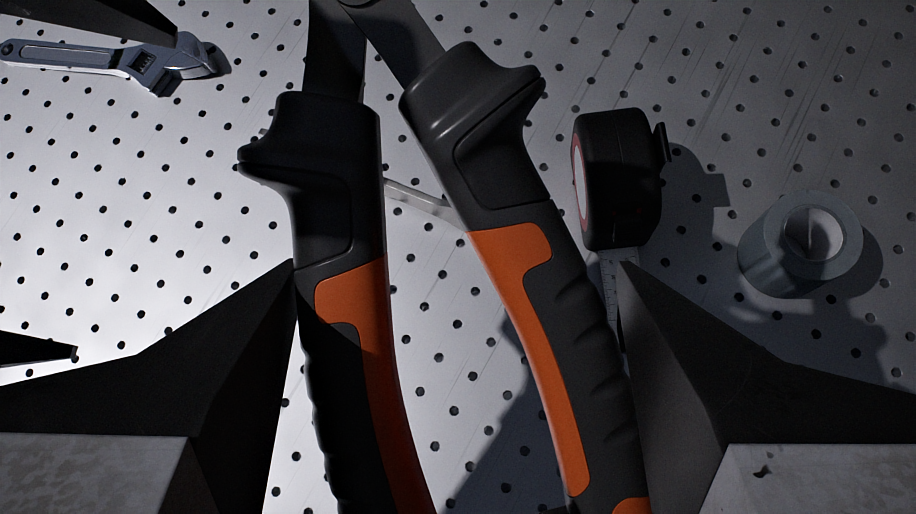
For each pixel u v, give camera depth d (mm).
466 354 422
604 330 132
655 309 118
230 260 459
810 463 80
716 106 448
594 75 465
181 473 81
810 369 99
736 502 80
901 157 424
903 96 435
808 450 81
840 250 363
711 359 102
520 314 129
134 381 95
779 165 432
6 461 80
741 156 437
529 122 466
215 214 470
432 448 416
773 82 448
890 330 396
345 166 120
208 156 488
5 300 471
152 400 91
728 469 82
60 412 89
